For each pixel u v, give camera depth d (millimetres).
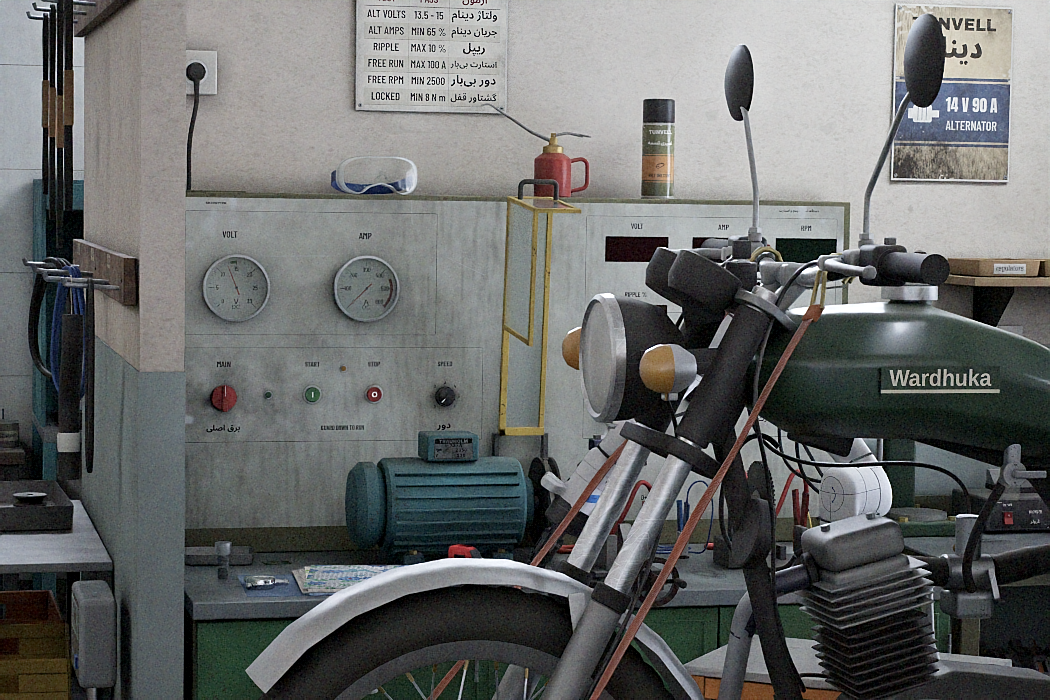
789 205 4876
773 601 2851
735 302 2863
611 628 2797
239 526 4648
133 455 4142
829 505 4028
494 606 2830
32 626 4923
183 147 4043
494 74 4873
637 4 4942
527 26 4889
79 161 7078
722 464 2751
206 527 4633
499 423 4727
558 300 4772
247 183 4773
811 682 3927
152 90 4025
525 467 4778
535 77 4900
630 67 4947
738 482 2911
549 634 2846
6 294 7053
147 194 4034
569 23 4910
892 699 2928
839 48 5054
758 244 3096
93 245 4820
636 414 2856
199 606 4100
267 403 4645
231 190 4767
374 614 2811
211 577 4364
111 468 4599
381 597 2785
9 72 7013
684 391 2974
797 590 2968
